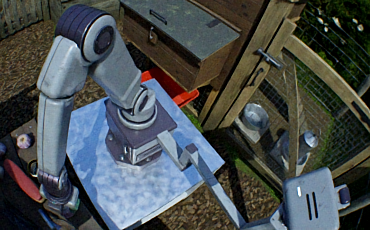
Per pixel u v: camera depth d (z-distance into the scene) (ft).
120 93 1.301
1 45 6.272
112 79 1.095
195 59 3.411
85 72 0.825
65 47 0.675
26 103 5.145
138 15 3.900
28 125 2.094
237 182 5.242
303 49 2.937
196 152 1.727
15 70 5.732
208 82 4.842
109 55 0.938
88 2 6.774
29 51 6.411
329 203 0.568
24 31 7.063
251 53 3.748
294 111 3.644
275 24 3.093
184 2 3.996
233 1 3.438
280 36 3.143
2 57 5.905
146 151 2.207
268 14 3.088
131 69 1.283
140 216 2.153
